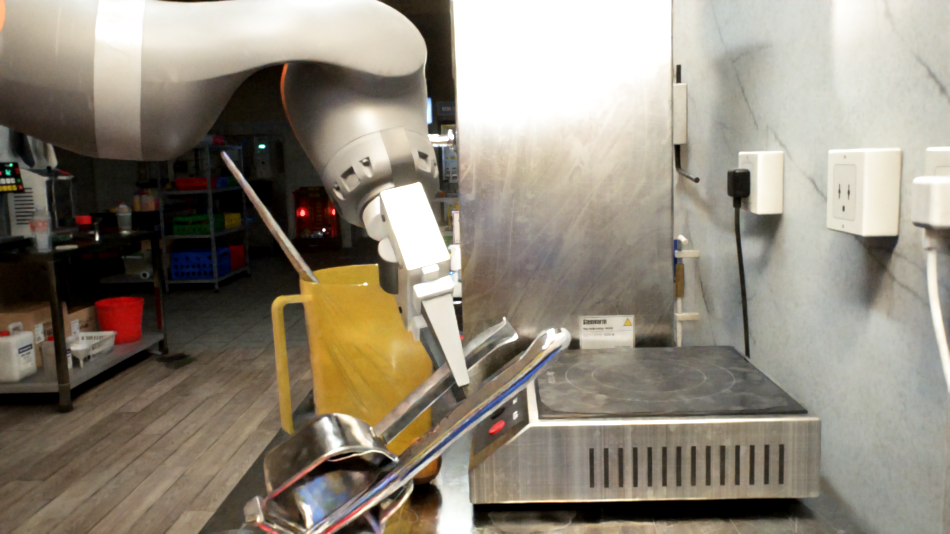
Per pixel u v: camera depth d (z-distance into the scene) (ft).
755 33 3.718
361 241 38.654
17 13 1.855
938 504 2.271
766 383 3.146
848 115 2.773
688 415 2.823
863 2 2.638
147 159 2.172
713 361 3.499
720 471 2.792
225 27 2.044
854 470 2.807
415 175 2.140
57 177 14.699
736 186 3.486
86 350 13.542
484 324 3.942
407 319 2.150
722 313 4.399
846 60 2.776
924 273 2.310
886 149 2.414
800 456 2.781
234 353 16.349
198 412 12.489
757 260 3.784
